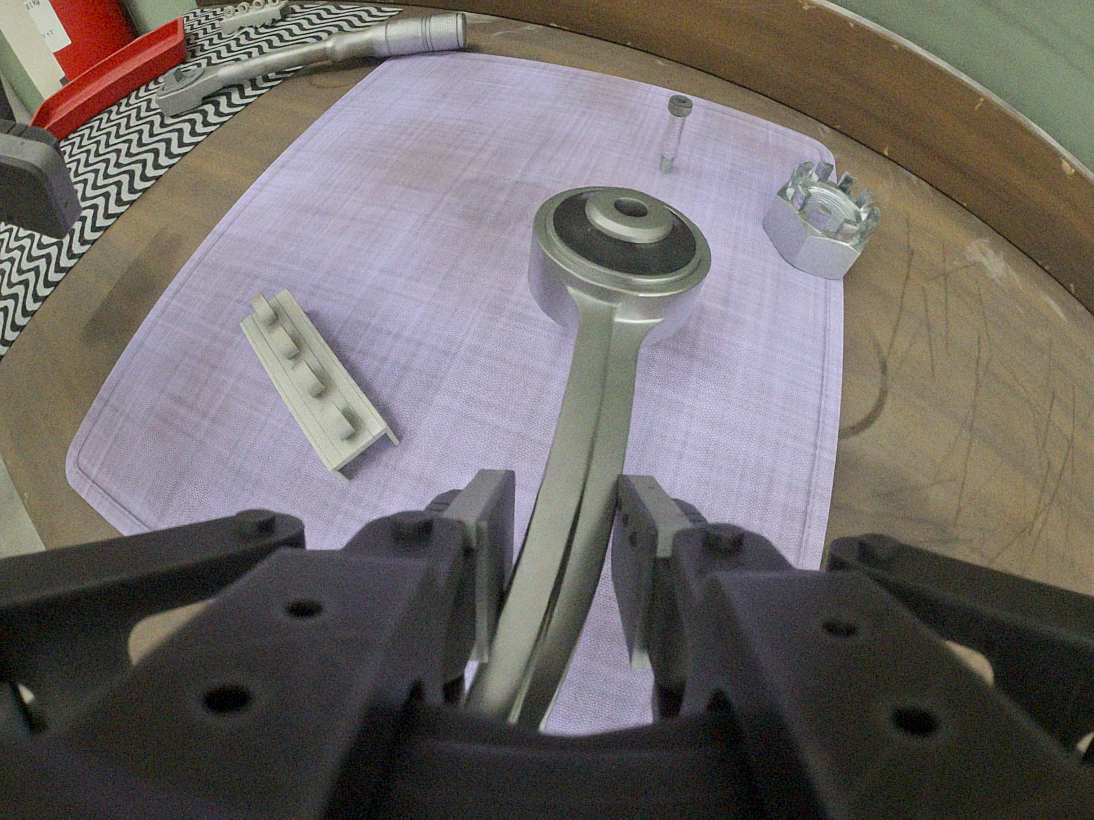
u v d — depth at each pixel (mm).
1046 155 164
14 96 1497
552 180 215
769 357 175
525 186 213
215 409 165
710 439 161
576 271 115
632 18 268
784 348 177
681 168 222
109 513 146
